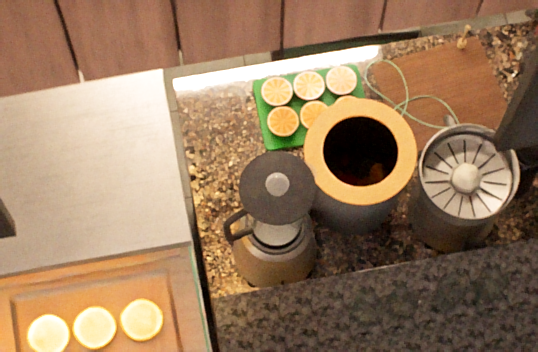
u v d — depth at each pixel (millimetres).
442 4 1166
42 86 1169
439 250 3057
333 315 2766
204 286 3946
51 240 2456
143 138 2529
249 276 2987
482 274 2800
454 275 2798
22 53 1098
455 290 2787
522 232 3074
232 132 3152
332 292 2783
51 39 1084
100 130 2534
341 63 3218
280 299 2776
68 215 2474
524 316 2769
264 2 1097
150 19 1087
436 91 3192
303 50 4005
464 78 3205
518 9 1208
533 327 2760
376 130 2980
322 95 3175
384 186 2787
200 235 3063
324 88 3182
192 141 3143
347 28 1178
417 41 3242
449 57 3224
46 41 1086
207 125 3158
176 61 1176
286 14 1127
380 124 2944
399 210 3089
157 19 1089
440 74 3208
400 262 3046
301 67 3213
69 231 2463
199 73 4187
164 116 2545
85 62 1141
